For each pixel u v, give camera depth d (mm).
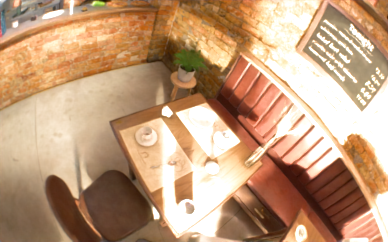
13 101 1126
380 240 458
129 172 1296
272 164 1428
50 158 1104
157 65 2674
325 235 980
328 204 1091
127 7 1740
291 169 1371
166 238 1108
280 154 1431
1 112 934
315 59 1074
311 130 1190
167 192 713
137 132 855
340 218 971
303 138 1252
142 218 802
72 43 1487
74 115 1532
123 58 2255
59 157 1166
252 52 1565
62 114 1464
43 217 713
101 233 644
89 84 1906
